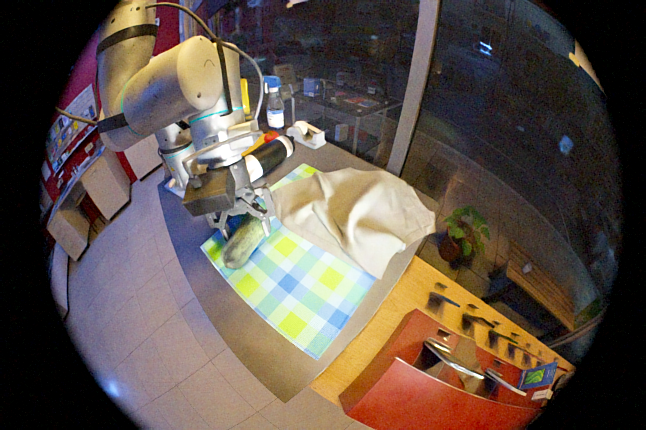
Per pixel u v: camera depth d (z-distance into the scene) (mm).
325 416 588
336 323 292
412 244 413
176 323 838
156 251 1187
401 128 556
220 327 260
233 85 216
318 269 362
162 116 132
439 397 216
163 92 108
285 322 286
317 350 255
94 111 631
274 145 532
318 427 523
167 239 1293
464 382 271
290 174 549
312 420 561
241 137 207
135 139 141
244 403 578
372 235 397
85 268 666
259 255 372
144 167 1744
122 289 816
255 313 293
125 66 71
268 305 304
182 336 788
